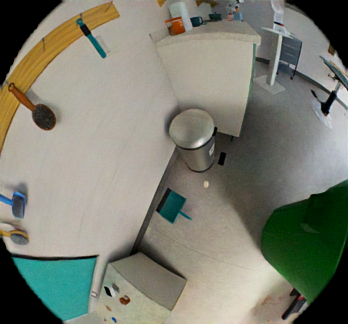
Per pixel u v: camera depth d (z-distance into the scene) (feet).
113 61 1.047
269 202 2.352
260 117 3.345
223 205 2.781
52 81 0.482
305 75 2.845
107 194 1.666
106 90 1.172
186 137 2.030
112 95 1.287
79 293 0.745
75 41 0.448
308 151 2.226
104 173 1.543
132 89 1.553
